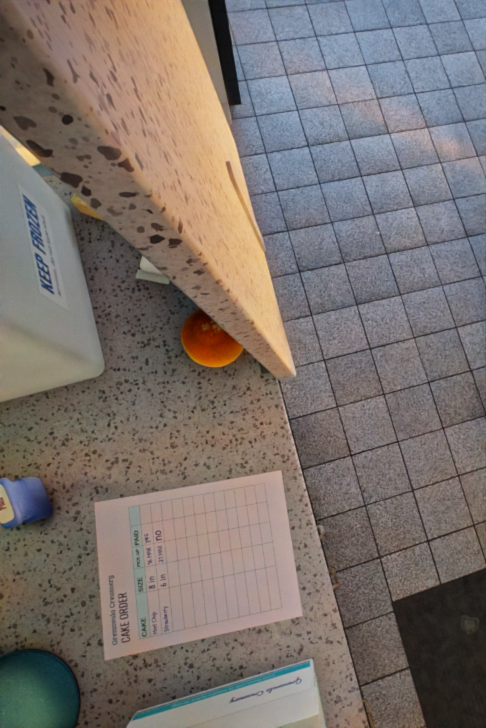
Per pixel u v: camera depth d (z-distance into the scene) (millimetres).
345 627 1382
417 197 1760
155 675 514
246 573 550
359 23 1917
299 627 545
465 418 1583
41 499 524
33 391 554
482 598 1451
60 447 556
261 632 538
